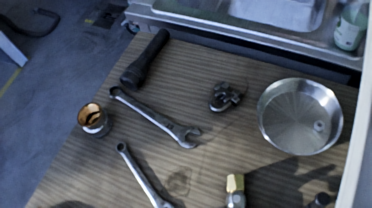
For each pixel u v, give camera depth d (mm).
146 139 527
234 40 606
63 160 533
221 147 495
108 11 2087
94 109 540
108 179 499
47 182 515
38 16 2241
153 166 498
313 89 491
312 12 895
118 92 579
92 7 2151
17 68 1955
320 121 464
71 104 1689
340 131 430
